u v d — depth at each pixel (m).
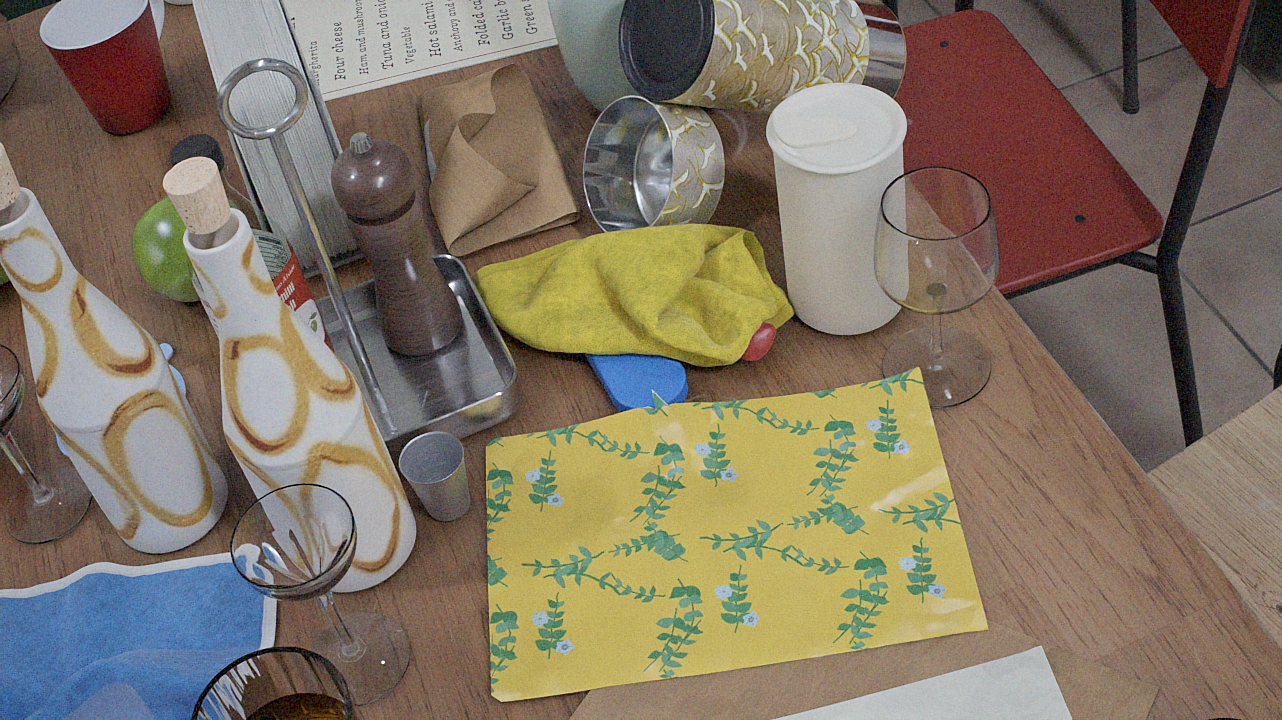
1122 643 0.798
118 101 1.189
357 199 0.905
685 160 0.981
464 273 1.016
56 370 0.814
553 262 0.999
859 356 0.959
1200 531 1.183
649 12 0.995
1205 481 1.214
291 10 1.309
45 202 1.177
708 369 0.968
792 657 0.818
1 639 0.881
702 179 0.991
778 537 0.873
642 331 0.957
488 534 0.899
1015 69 1.595
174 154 0.857
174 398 0.871
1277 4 2.103
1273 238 2.009
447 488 0.884
